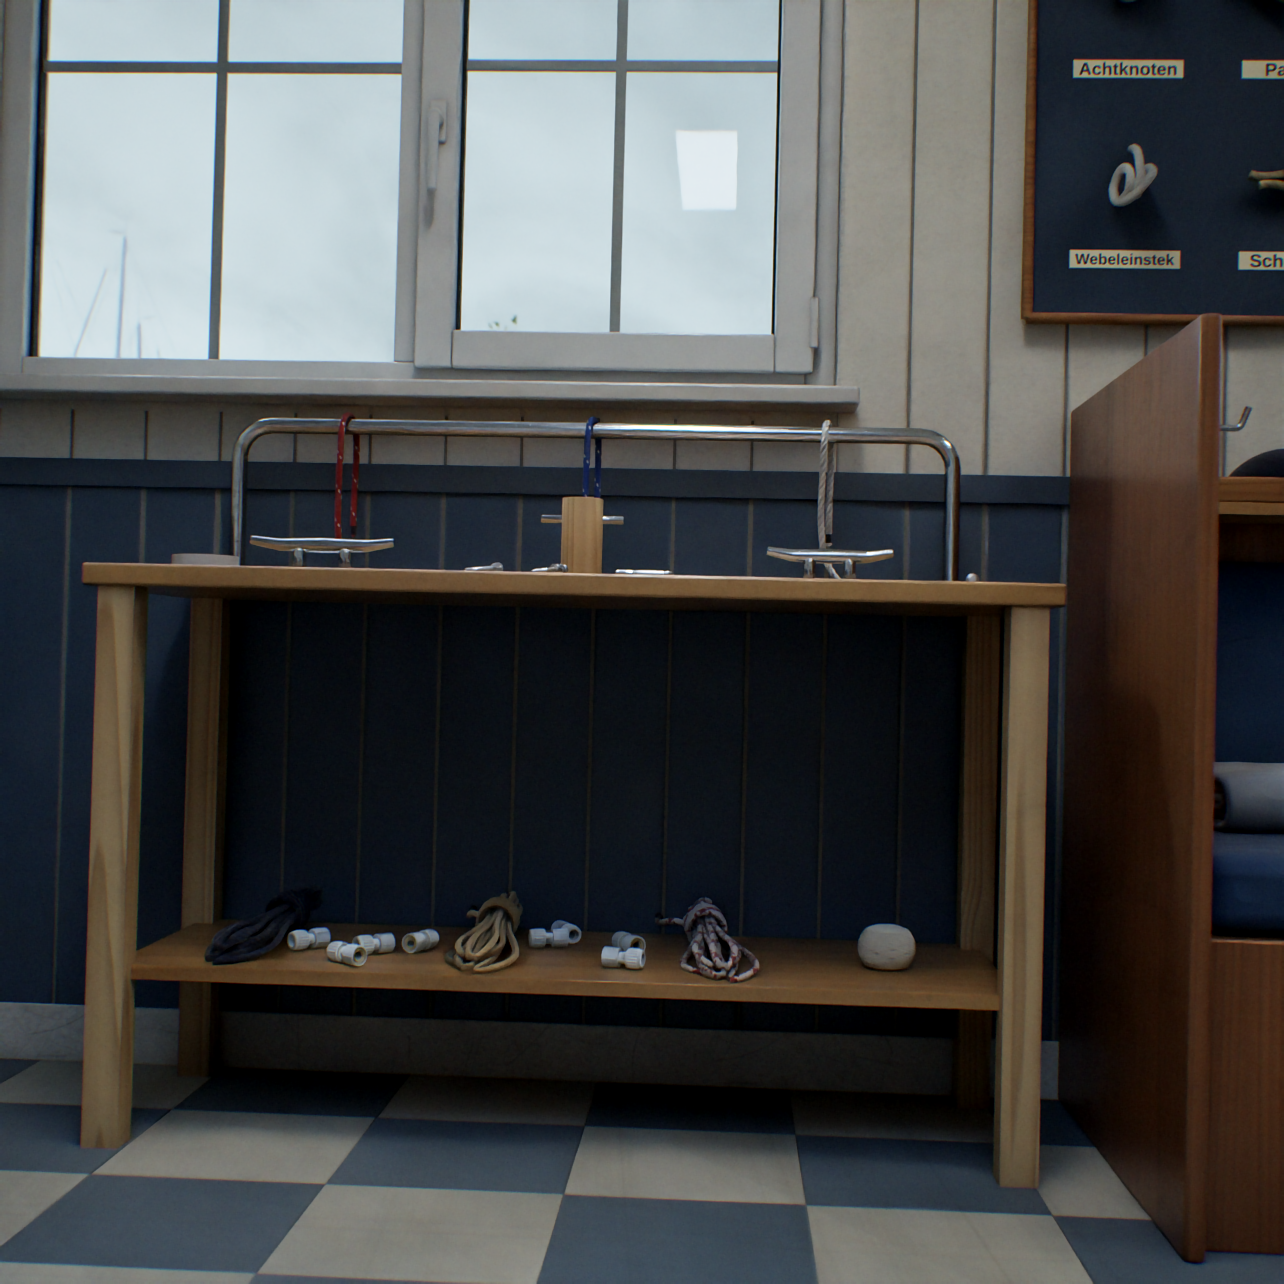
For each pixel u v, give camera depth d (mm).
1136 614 2108
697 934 2327
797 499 2564
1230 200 2523
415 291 2657
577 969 2228
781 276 2602
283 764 2608
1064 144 2539
